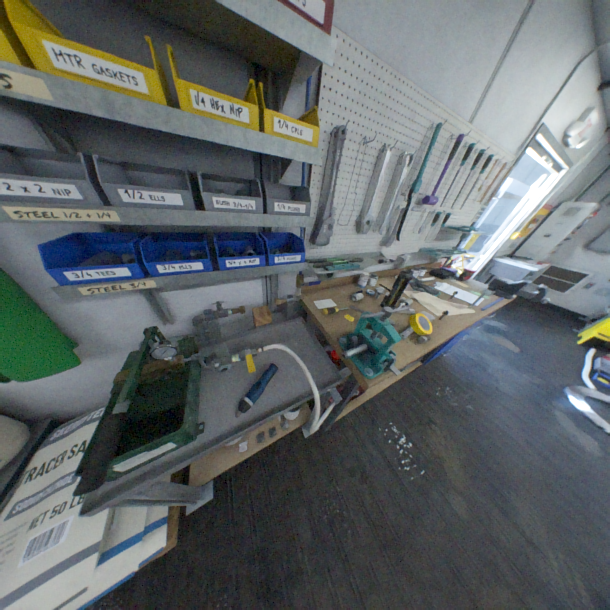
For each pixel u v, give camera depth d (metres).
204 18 0.316
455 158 0.923
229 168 0.524
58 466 0.573
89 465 0.259
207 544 0.713
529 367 1.763
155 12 0.315
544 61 0.842
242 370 0.650
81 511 0.331
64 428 0.673
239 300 0.840
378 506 0.850
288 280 0.913
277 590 0.646
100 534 0.486
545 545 0.800
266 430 0.976
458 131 0.821
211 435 0.473
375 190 0.749
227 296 0.794
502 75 0.778
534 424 1.272
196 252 0.554
